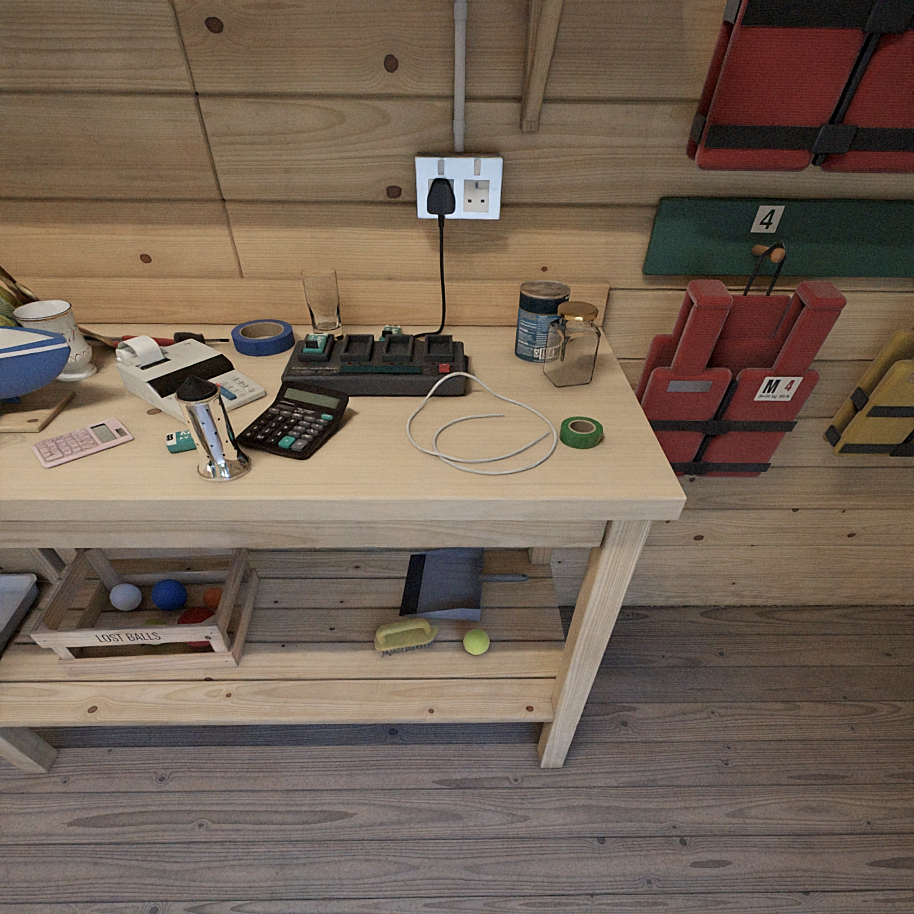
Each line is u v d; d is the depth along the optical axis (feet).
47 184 2.990
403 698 4.027
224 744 4.670
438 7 2.521
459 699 4.028
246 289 3.348
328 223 3.155
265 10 2.517
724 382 3.450
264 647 4.332
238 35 2.576
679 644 5.500
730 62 2.396
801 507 4.844
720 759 4.647
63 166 2.933
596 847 4.136
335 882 3.940
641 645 5.484
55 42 2.580
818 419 4.189
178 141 2.864
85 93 2.725
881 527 5.043
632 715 4.928
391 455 2.485
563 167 2.980
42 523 2.517
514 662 4.268
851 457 4.024
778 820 4.299
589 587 2.929
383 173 2.984
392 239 3.222
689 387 3.473
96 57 2.621
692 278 3.415
